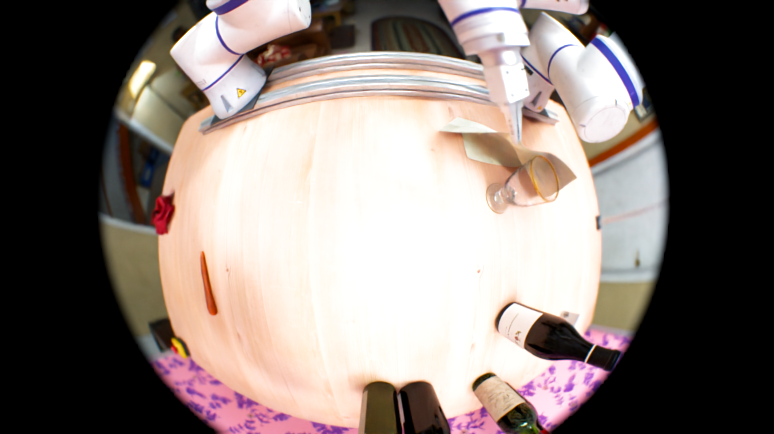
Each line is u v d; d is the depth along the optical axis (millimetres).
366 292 274
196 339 185
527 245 295
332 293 271
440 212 309
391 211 307
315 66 362
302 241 291
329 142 337
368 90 354
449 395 205
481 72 378
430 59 365
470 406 182
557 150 365
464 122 316
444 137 347
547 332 123
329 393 205
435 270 285
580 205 323
